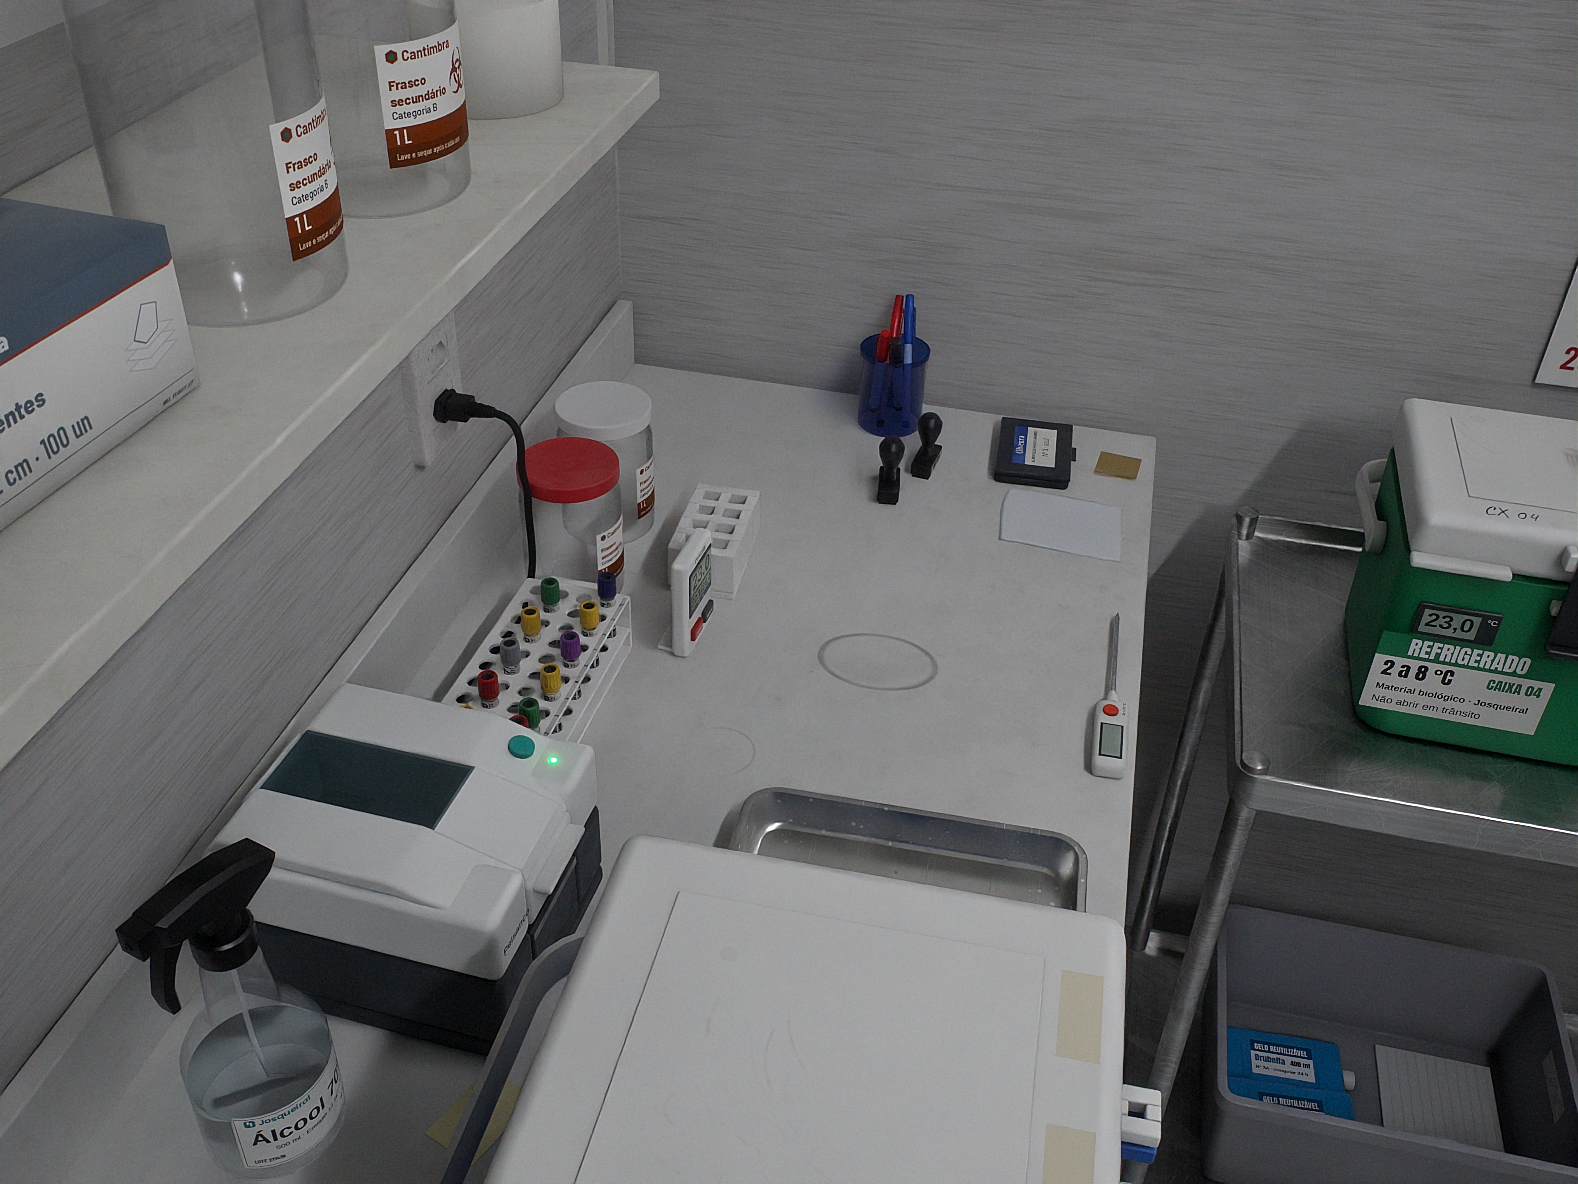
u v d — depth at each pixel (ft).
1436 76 4.571
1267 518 5.290
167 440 1.790
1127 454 5.302
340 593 3.802
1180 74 4.742
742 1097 2.079
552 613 4.123
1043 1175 1.999
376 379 2.024
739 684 4.194
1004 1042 2.168
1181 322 5.215
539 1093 2.079
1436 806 4.105
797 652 4.320
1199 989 4.747
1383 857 6.378
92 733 2.878
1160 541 5.741
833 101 5.053
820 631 4.405
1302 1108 5.704
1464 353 5.044
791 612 4.477
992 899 2.403
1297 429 5.344
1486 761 4.371
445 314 2.208
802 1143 2.023
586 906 3.456
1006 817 3.796
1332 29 4.563
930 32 4.848
